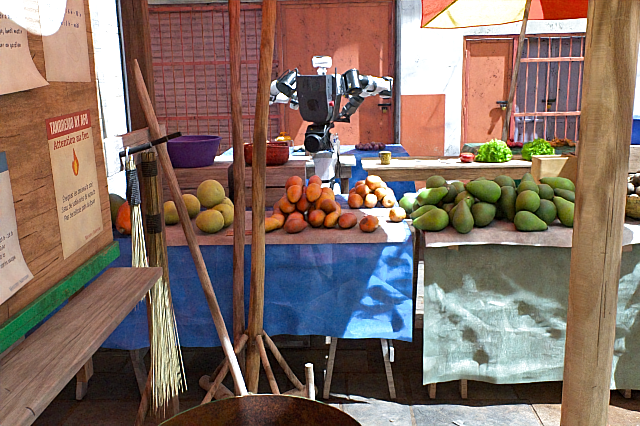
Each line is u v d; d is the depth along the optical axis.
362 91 4.007
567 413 0.691
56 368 0.911
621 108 0.606
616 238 0.636
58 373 0.895
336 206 2.711
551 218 2.621
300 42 7.307
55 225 1.134
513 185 2.774
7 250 0.970
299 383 2.725
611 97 0.604
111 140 1.408
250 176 3.138
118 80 4.157
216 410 1.613
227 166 3.199
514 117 7.375
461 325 2.627
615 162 0.617
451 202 2.833
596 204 0.629
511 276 2.582
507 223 2.708
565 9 5.771
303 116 4.037
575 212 0.652
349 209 3.051
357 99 4.407
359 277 2.566
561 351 2.639
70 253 1.194
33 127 1.059
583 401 0.675
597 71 0.607
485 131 7.441
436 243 2.538
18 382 0.872
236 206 2.444
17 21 1.010
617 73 0.599
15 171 0.998
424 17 5.926
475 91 7.346
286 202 2.795
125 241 2.605
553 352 2.638
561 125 7.503
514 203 2.687
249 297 2.603
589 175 0.629
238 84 2.342
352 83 3.969
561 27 7.122
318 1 7.174
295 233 2.616
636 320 2.600
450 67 7.259
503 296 2.606
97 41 3.807
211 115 7.625
